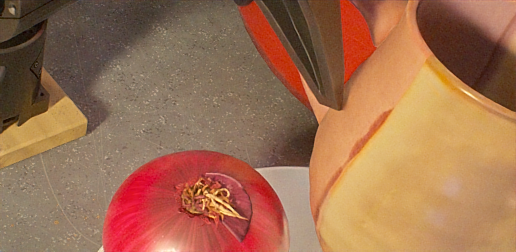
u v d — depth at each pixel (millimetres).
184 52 712
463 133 365
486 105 357
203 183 486
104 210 611
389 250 391
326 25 375
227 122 677
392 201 382
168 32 722
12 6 528
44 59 682
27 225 592
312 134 685
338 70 388
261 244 488
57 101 641
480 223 380
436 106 367
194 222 479
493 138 363
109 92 674
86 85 674
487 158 368
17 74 591
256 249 486
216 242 478
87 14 718
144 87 683
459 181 372
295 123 689
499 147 365
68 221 600
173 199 484
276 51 675
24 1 523
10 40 580
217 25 737
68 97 645
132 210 489
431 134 370
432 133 370
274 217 497
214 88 695
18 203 601
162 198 485
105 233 500
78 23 711
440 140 369
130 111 666
